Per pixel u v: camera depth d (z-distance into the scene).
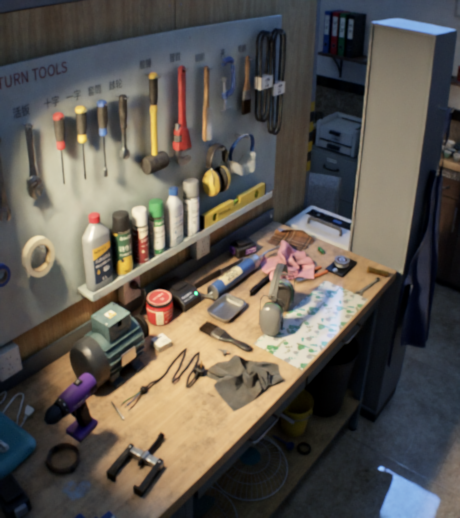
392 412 2.950
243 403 1.750
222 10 2.122
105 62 1.717
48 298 1.795
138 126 1.915
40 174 1.638
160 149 2.037
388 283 2.406
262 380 1.815
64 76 1.607
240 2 2.194
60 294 1.834
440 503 2.424
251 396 1.776
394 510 2.406
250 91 2.318
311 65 2.777
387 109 2.308
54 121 1.590
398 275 2.525
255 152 2.544
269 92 2.412
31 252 1.629
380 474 2.590
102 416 1.683
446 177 3.739
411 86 2.202
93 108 1.733
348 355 2.675
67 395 1.453
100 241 1.817
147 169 1.942
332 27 4.254
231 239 2.588
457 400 3.015
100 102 1.697
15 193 1.583
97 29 1.677
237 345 1.985
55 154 1.663
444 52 2.191
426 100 2.166
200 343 2.006
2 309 1.652
